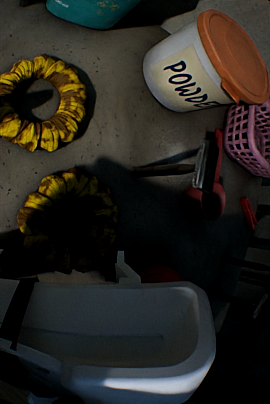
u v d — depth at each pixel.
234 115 0.365
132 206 0.298
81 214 0.262
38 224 0.216
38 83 0.226
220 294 0.358
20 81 0.200
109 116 0.275
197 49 0.212
